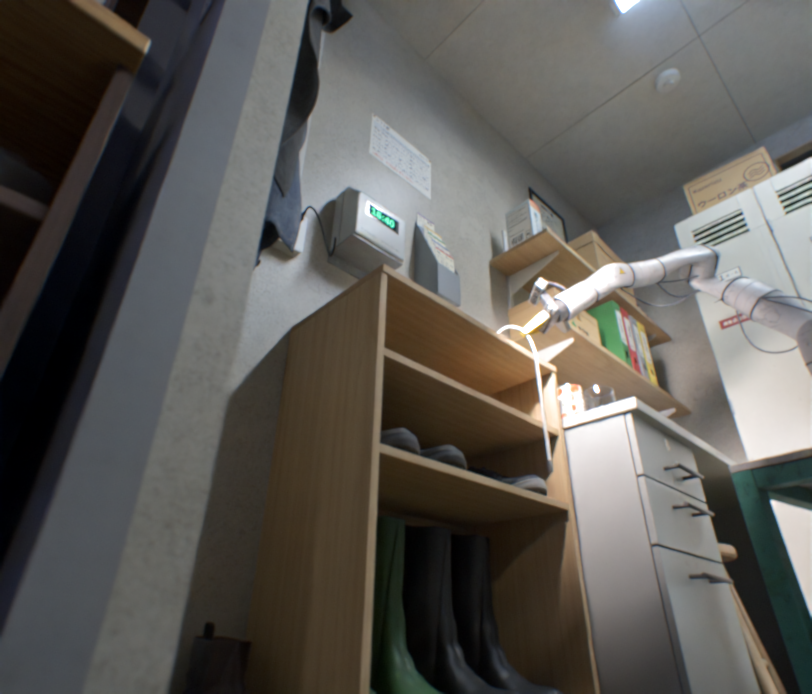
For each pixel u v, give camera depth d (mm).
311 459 950
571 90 2390
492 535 1318
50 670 362
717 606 1209
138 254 517
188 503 464
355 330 996
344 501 832
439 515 1265
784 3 2077
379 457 865
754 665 1293
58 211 529
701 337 2485
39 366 832
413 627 1068
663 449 1324
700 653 1060
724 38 2187
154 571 426
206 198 597
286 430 1060
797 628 904
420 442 1341
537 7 2083
